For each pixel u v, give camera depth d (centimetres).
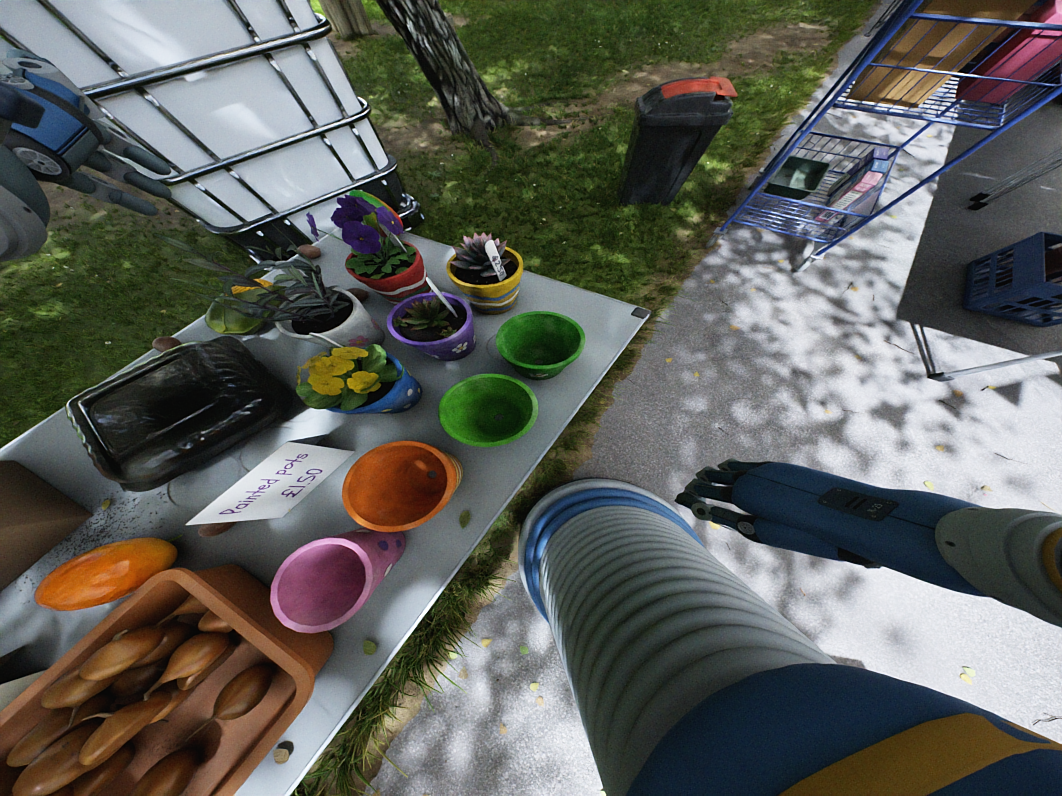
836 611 77.4
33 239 16.4
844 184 120.2
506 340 30.8
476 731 69.9
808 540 23.4
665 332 118.0
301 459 27.9
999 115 76.3
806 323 117.6
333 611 20.9
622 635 32.6
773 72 215.1
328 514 29.9
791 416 101.0
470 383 27.5
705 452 96.7
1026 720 67.6
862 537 20.3
